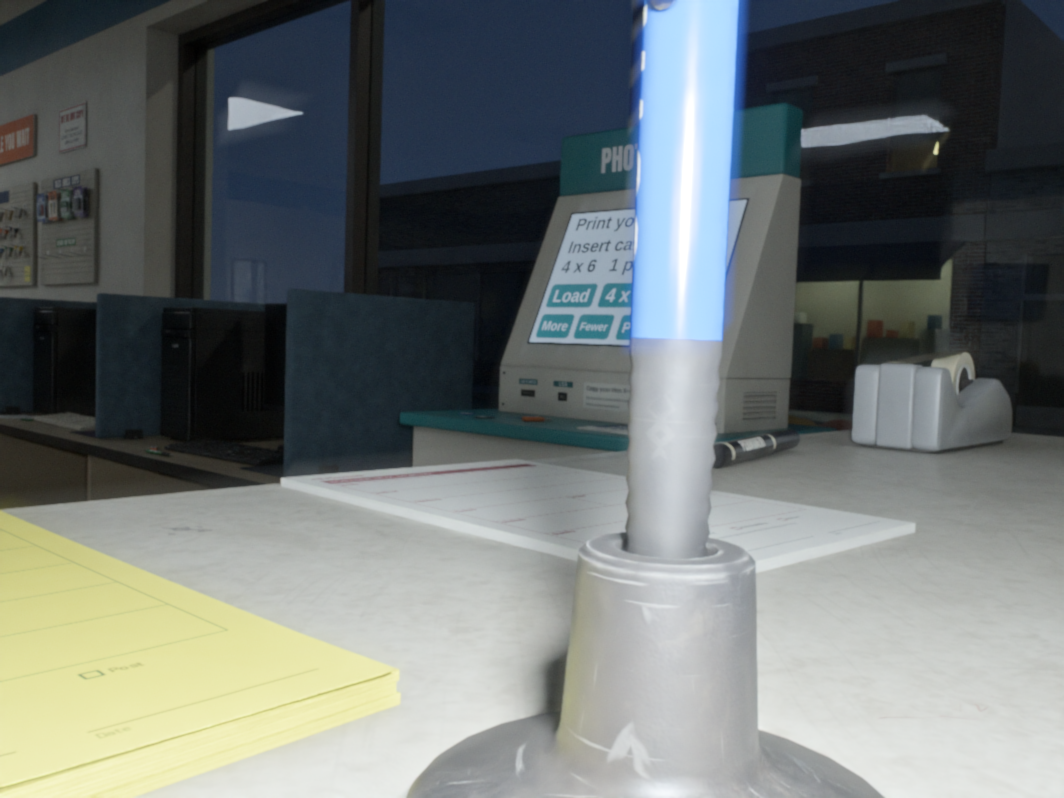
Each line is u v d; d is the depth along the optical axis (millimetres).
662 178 107
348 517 346
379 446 2330
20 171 4838
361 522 338
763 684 187
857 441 688
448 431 1823
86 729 139
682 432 108
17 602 202
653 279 108
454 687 180
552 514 348
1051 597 265
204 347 2817
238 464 2399
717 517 354
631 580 105
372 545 301
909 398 661
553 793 107
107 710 146
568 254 2008
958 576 287
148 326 2898
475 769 117
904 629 229
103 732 138
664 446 109
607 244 1948
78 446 2751
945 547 331
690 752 104
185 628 188
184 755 139
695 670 104
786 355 1794
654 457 109
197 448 2565
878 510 406
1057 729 170
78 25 4340
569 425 1696
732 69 108
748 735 108
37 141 4685
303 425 2166
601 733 107
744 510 372
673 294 107
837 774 121
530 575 269
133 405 2880
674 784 104
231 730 145
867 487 476
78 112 4348
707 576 104
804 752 127
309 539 306
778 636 220
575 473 462
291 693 155
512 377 1977
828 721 170
